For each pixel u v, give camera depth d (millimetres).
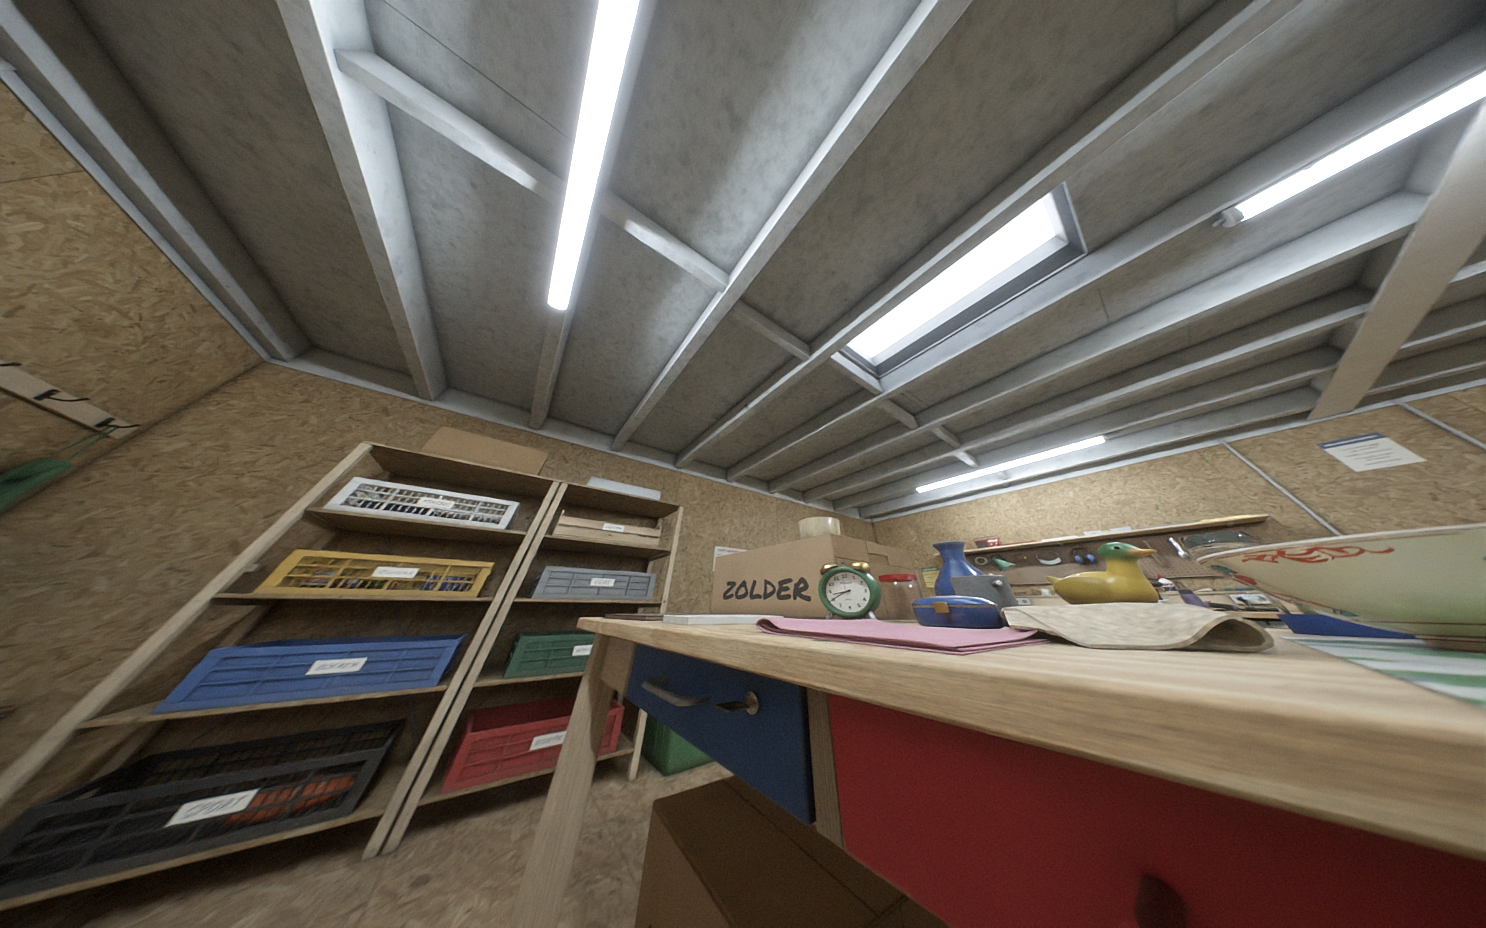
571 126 951
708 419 2426
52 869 743
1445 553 167
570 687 1708
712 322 1421
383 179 1006
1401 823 66
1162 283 1401
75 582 1075
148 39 808
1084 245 1259
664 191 1099
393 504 1406
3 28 705
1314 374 1721
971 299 1656
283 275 1383
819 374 1955
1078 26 785
